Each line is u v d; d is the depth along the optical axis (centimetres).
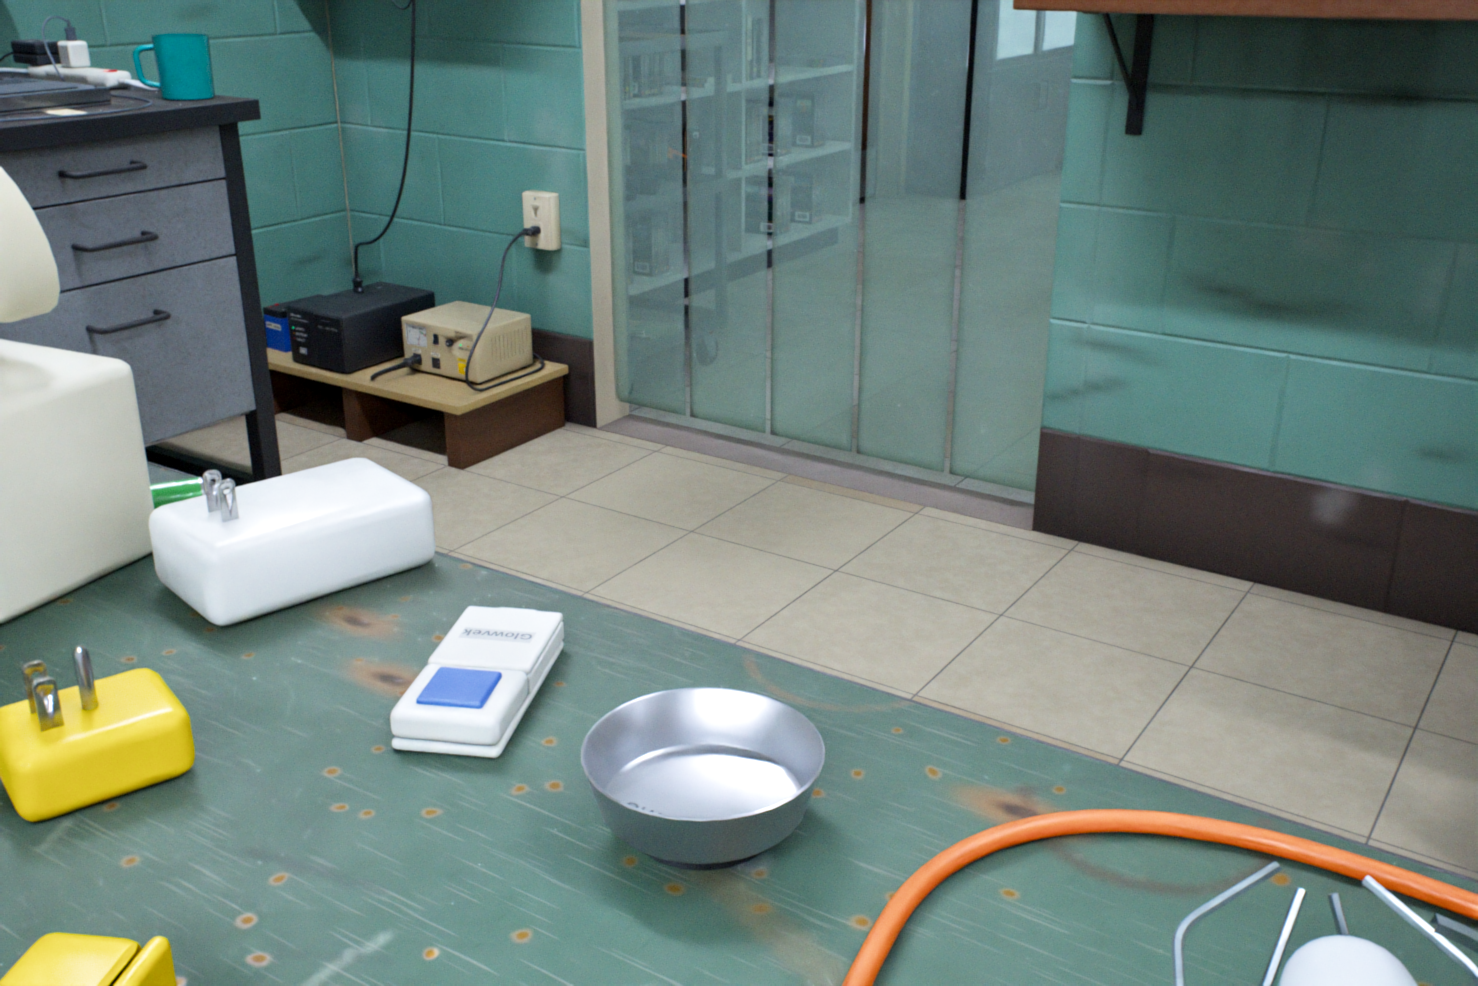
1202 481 239.3
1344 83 209.8
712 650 52.3
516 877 40.1
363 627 54.0
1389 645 219.8
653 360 359.5
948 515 266.7
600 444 302.4
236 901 39.2
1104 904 39.0
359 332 301.3
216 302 225.9
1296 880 40.1
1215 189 224.1
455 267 320.3
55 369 56.0
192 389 225.4
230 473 248.0
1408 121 206.8
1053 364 247.7
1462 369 212.7
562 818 42.6
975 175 554.5
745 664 51.3
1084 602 233.0
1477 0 172.0
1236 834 41.1
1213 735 195.6
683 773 43.3
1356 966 29.3
